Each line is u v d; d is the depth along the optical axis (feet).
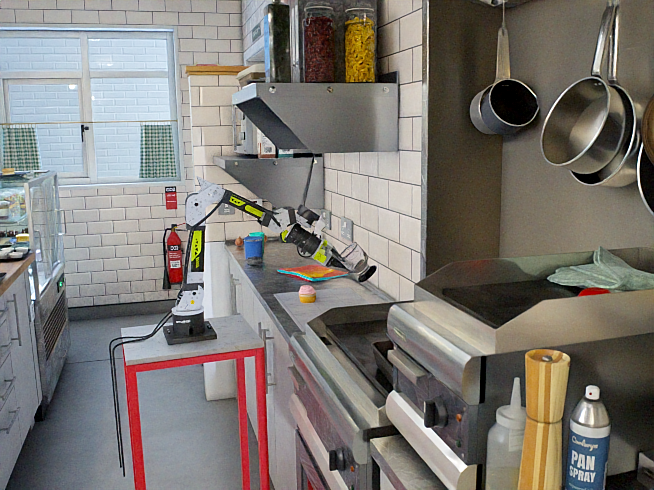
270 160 9.244
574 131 4.624
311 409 5.236
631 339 3.192
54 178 13.038
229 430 10.298
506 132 5.569
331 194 9.199
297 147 8.122
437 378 3.323
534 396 2.567
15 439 8.522
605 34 4.206
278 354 6.881
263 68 9.068
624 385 3.230
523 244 5.881
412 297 6.479
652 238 4.312
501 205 6.215
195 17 16.189
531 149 5.656
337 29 6.624
